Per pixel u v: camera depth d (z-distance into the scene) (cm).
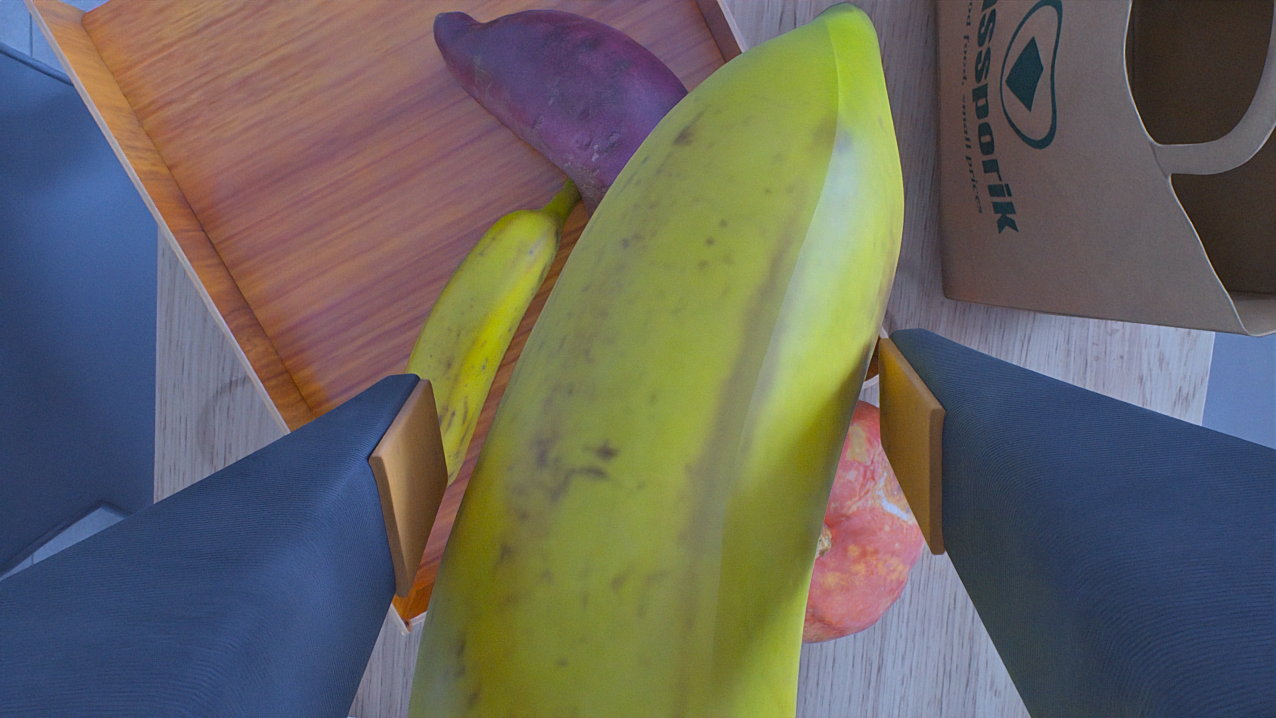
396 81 47.7
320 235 48.4
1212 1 66.5
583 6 47.7
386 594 8.8
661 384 9.0
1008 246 59.4
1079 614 5.9
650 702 8.2
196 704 5.7
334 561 7.7
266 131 47.7
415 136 48.1
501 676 8.5
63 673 5.9
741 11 71.0
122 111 45.9
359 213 48.4
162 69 47.1
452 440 44.1
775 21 71.3
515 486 9.1
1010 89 52.4
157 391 72.1
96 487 95.4
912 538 67.6
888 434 10.3
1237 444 7.2
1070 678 6.1
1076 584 6.0
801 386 9.4
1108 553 6.0
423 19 47.4
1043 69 48.1
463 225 48.7
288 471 8.4
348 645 7.8
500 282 41.7
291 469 8.5
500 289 41.7
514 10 47.5
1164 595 5.5
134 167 43.9
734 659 8.6
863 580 66.6
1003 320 75.1
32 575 7.1
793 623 9.4
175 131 47.5
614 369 9.2
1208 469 6.8
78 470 94.0
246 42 47.1
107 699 5.6
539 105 42.3
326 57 47.4
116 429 97.8
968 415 8.2
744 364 9.1
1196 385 76.7
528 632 8.5
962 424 8.2
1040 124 50.0
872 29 11.8
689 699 8.3
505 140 48.3
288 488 8.1
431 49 47.6
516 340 49.6
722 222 9.5
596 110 41.5
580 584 8.5
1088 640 5.8
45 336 91.7
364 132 47.9
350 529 8.1
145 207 97.3
